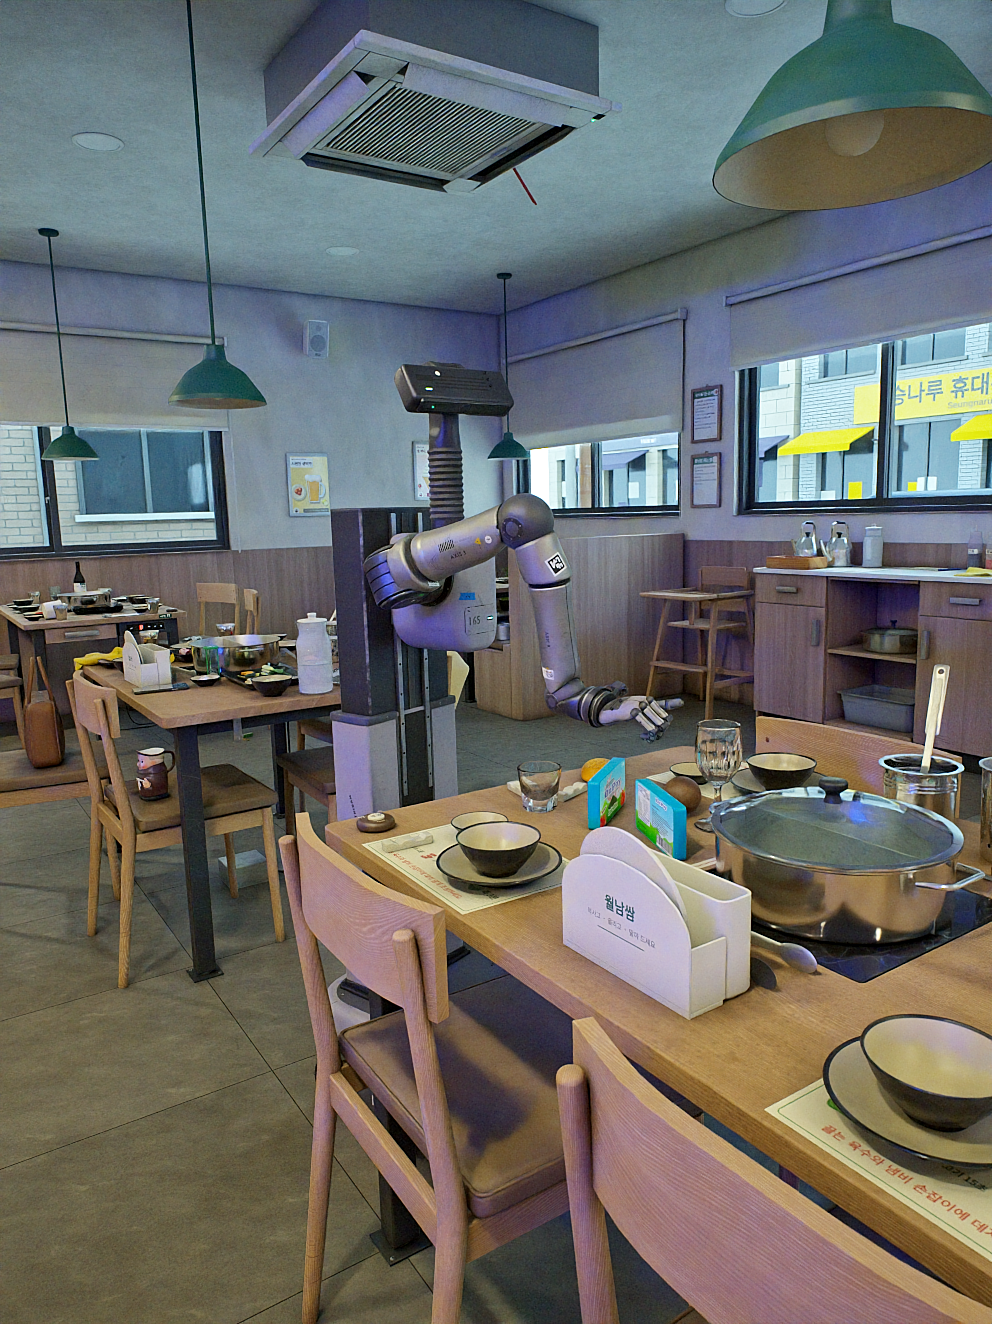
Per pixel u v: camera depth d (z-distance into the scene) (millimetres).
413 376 1589
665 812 1286
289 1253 1538
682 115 3731
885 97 861
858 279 4716
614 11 2937
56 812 3933
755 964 941
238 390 2801
